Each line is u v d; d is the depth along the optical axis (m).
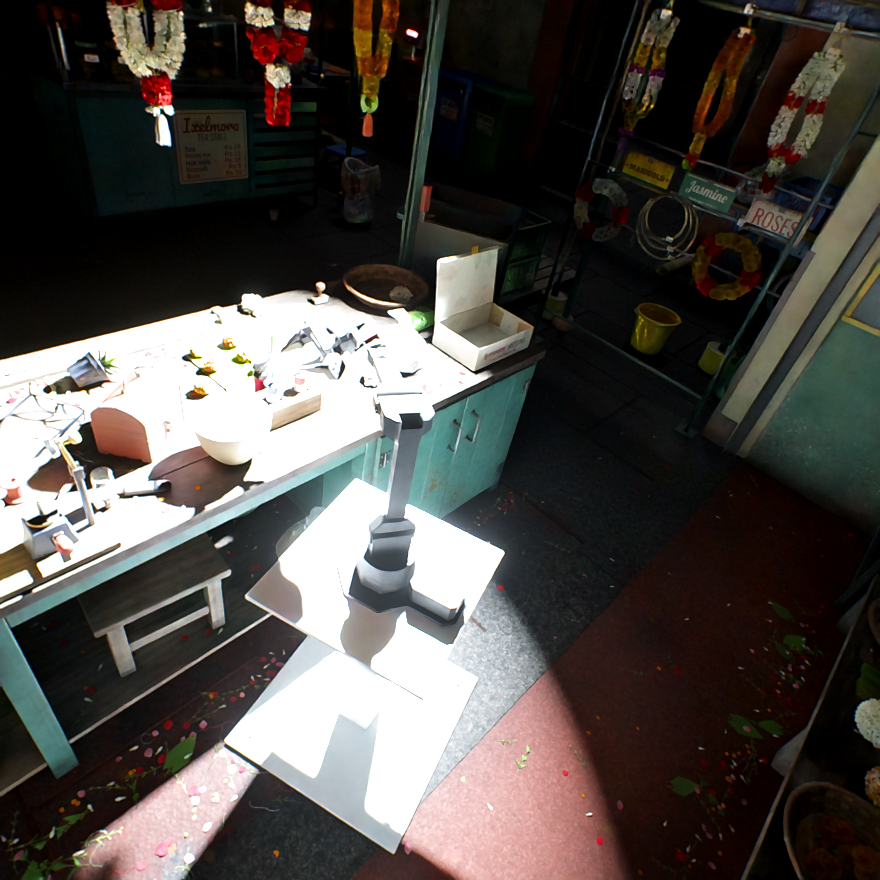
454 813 1.597
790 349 2.744
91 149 3.429
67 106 3.280
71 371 1.514
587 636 2.100
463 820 1.588
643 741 1.842
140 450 1.376
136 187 3.713
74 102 3.250
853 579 2.408
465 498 2.369
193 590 1.548
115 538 1.203
